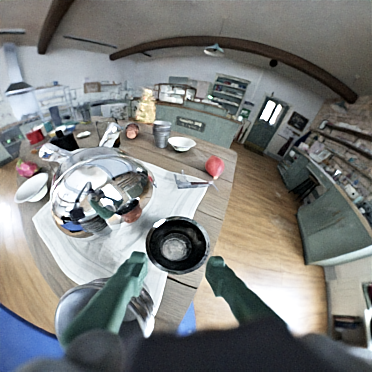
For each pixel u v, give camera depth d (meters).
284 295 0.456
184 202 0.277
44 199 0.149
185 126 1.888
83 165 0.072
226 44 1.029
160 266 0.089
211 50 0.969
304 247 0.868
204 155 0.505
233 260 0.773
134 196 0.108
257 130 3.088
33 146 0.277
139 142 0.488
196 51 1.736
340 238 0.452
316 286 0.435
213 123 1.670
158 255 0.117
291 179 1.801
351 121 0.712
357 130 0.577
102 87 2.317
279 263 0.742
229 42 0.976
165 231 0.150
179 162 0.416
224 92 2.614
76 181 0.063
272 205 1.436
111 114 1.658
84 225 0.068
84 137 0.436
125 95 3.414
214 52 1.008
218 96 2.772
